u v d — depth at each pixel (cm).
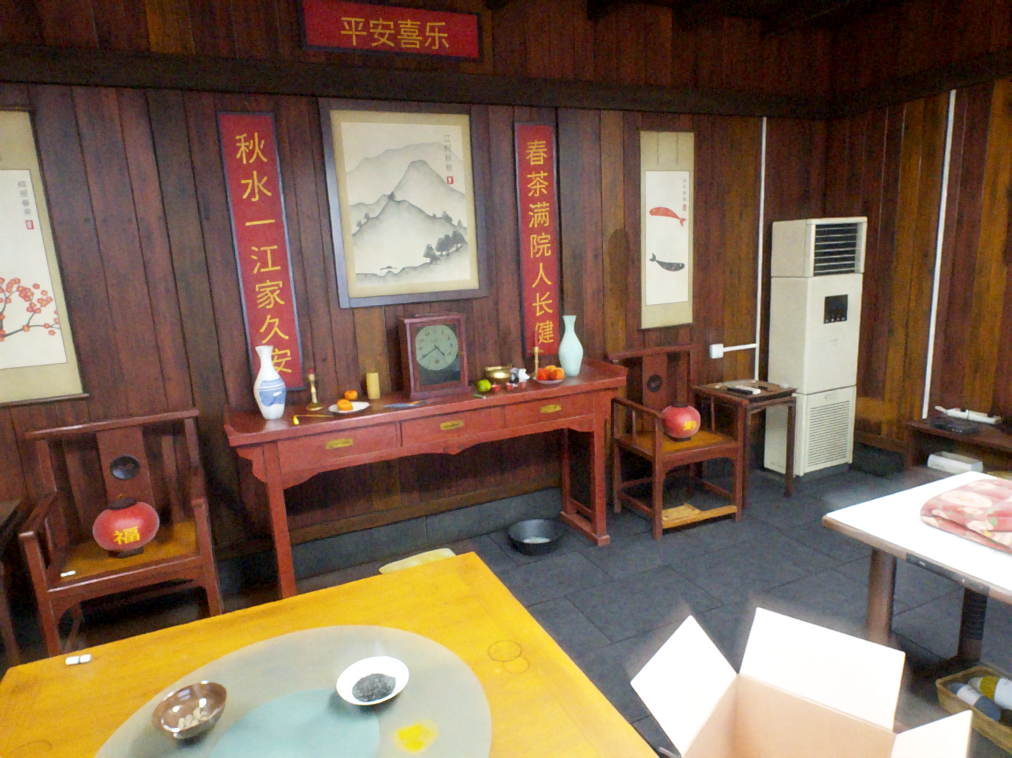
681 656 174.8
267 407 286.9
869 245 418.3
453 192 333.1
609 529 374.3
